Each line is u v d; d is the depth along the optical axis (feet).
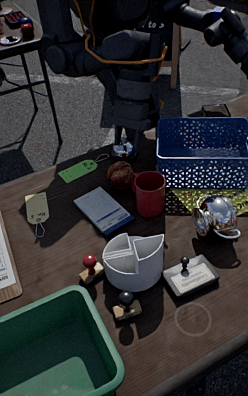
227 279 2.717
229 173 3.260
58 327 2.484
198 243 2.973
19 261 2.956
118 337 2.451
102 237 3.082
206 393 4.401
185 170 3.275
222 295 2.626
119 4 3.521
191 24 4.263
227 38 3.970
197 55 11.160
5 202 3.464
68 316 2.467
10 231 3.196
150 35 2.803
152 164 3.731
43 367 2.325
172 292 2.637
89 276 2.740
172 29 9.004
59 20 3.283
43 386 2.242
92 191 3.444
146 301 2.629
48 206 3.389
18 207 3.404
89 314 2.276
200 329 2.456
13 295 2.721
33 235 3.146
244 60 3.969
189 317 2.522
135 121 3.082
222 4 14.331
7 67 11.398
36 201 3.444
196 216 2.978
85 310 2.369
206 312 2.540
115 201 3.329
